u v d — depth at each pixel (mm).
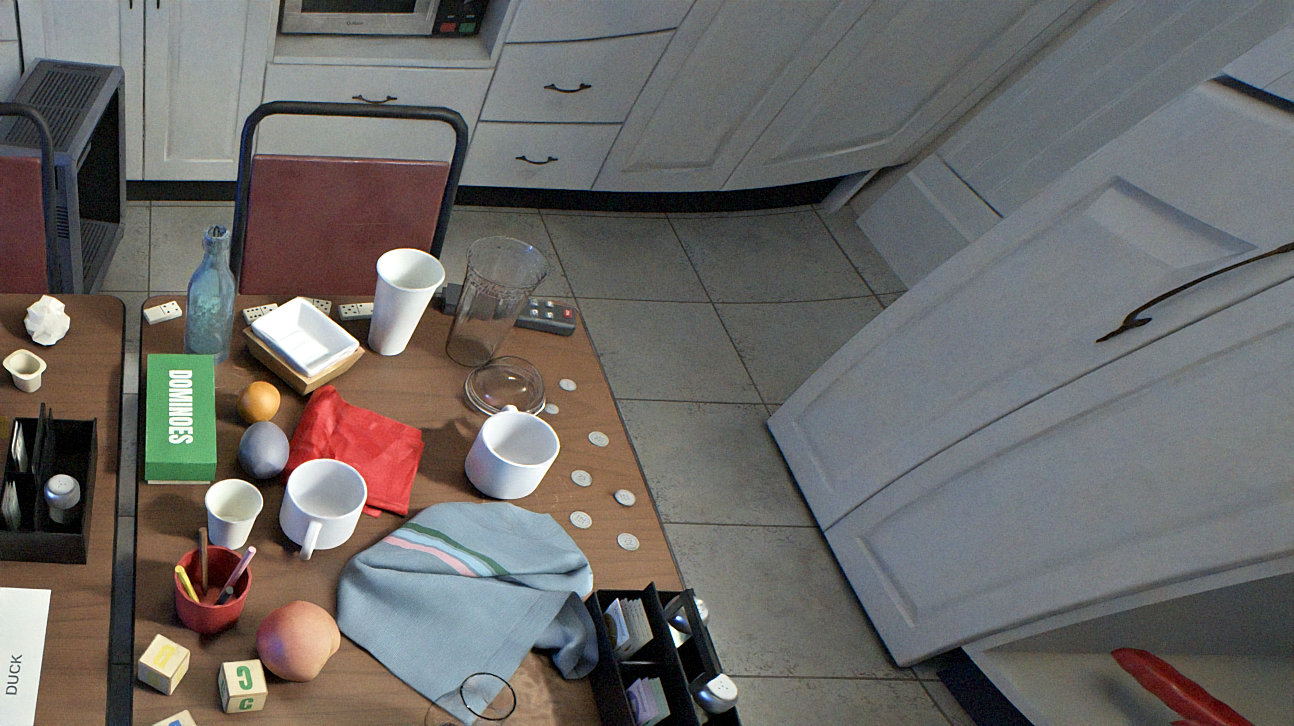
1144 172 1475
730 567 1781
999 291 1555
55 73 1989
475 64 2040
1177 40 2007
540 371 1044
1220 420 1361
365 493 862
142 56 2056
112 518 936
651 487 1896
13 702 818
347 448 971
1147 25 2047
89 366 1062
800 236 2358
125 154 2198
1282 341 1349
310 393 1030
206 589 865
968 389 1562
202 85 2114
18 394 1038
